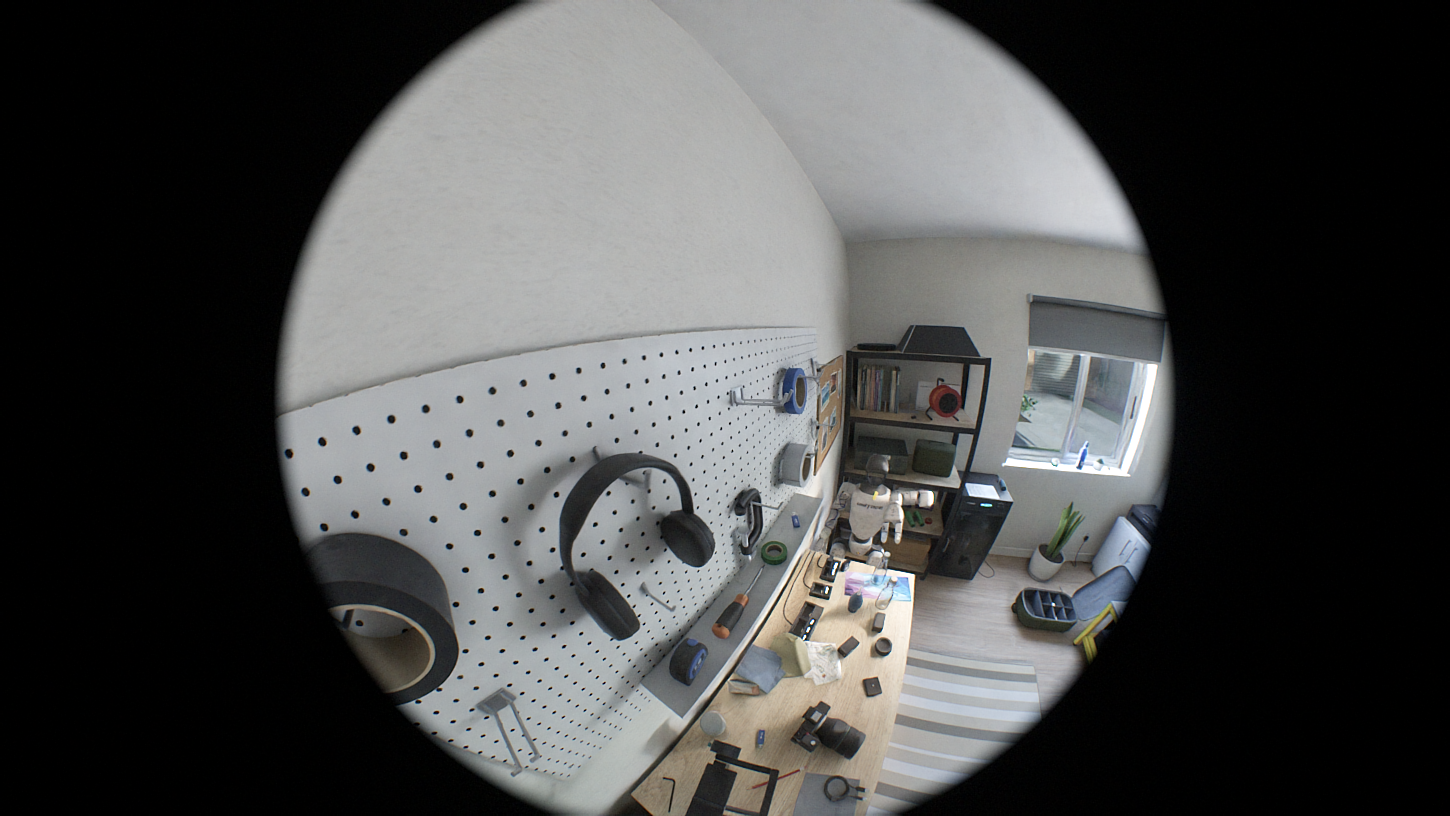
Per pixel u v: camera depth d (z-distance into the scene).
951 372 1.453
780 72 0.324
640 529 0.273
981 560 1.188
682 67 0.236
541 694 0.138
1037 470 1.119
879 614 0.676
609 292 0.243
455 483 0.120
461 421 0.125
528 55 0.082
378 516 0.070
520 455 0.164
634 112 0.205
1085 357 0.822
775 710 0.444
